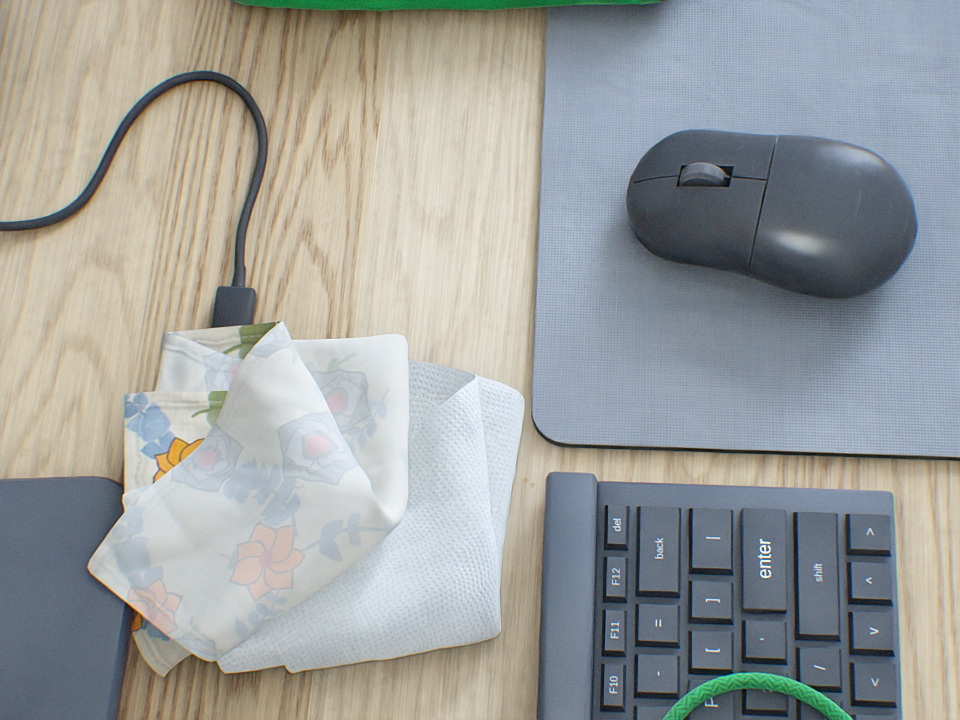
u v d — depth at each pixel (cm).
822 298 87.7
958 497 84.3
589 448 85.5
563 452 85.5
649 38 93.4
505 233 89.8
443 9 93.8
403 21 94.6
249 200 90.1
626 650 80.6
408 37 94.2
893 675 79.6
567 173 90.6
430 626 80.1
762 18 93.8
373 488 81.4
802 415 85.5
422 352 87.5
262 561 80.1
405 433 82.7
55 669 80.5
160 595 81.2
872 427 85.2
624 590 81.3
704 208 86.3
